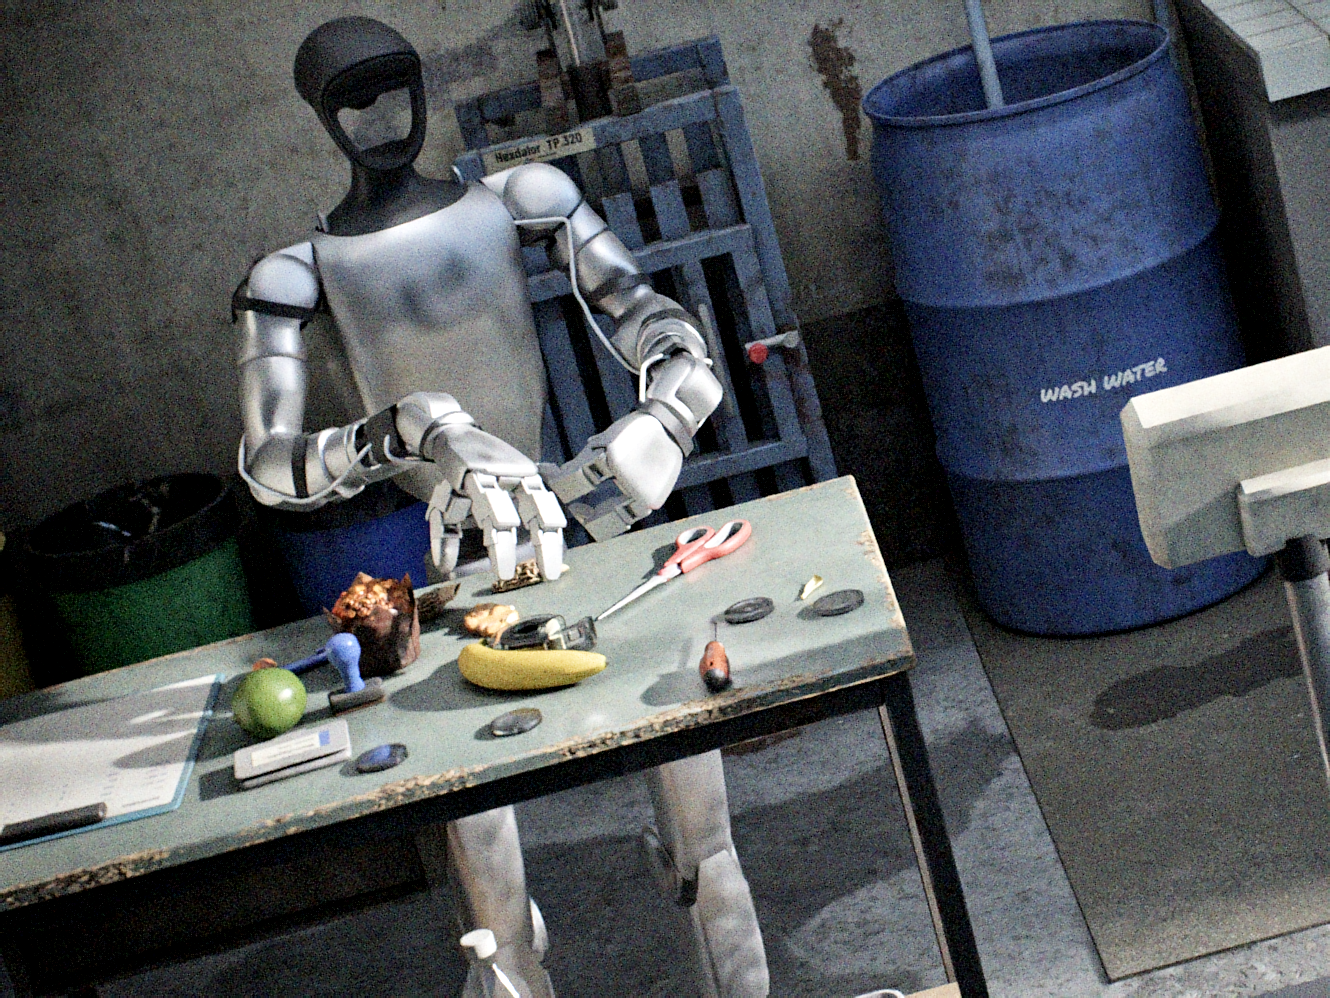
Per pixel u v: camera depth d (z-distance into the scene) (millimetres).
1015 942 4193
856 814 4639
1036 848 4419
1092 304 4832
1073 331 4841
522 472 3233
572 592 3366
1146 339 4868
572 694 3117
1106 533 4937
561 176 3540
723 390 4790
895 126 4857
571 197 3537
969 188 4797
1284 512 2976
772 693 3025
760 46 5197
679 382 3336
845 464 5400
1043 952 4152
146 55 5081
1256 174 4955
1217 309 4959
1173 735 4631
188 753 3188
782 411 4856
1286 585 3022
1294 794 4384
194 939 3116
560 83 4833
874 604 3154
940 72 5143
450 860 3586
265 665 3333
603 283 3529
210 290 5191
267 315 3411
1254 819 4344
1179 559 3012
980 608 5212
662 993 4279
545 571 3218
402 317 3450
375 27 3421
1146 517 2994
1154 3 5225
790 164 5254
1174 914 4156
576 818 4837
